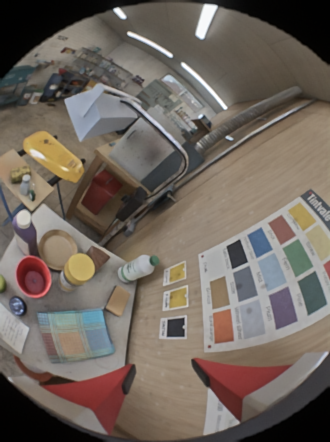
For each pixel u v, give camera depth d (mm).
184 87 2690
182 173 507
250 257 309
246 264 306
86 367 209
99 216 1394
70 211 1180
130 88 2609
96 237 1464
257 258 292
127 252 897
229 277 320
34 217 330
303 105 348
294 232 246
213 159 750
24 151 412
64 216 1184
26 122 905
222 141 898
